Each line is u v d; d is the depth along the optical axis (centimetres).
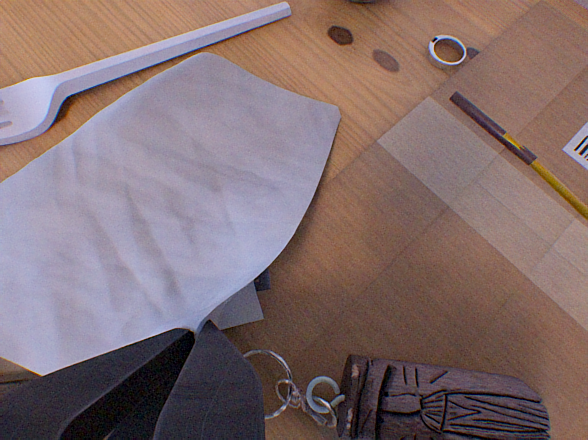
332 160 20.8
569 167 21.2
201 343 10.9
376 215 19.4
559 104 22.7
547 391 17.0
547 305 18.4
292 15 24.3
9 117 19.9
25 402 7.2
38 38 22.4
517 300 18.4
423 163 20.7
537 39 24.4
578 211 19.3
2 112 20.0
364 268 18.4
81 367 8.9
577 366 17.5
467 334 17.6
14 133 19.5
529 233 19.6
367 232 19.1
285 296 17.7
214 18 23.8
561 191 19.3
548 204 20.3
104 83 21.6
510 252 19.2
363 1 24.2
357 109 22.1
